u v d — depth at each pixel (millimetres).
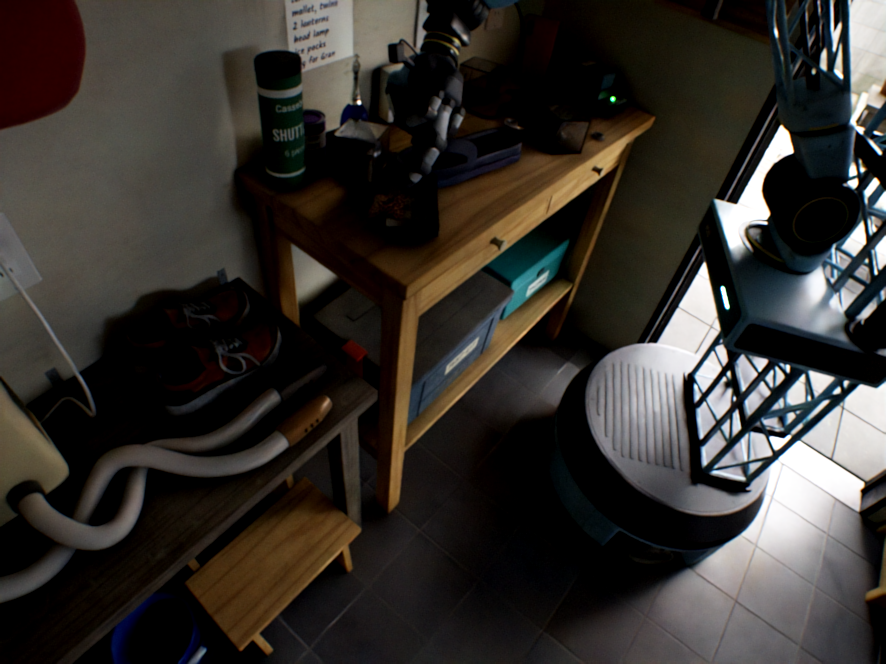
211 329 873
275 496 1351
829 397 941
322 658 1101
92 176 667
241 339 843
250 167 875
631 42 1262
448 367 1223
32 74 434
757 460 1124
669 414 1326
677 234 1473
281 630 1128
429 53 727
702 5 1094
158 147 727
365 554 1281
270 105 728
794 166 816
